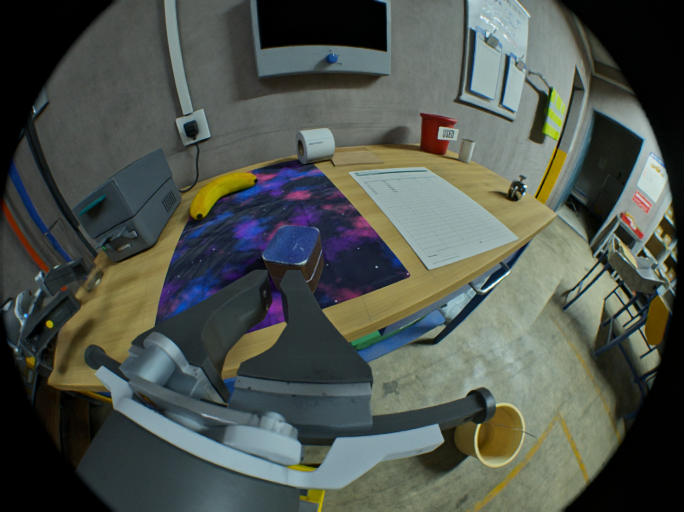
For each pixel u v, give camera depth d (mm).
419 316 328
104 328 135
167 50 177
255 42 245
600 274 571
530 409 545
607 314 701
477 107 579
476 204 300
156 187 259
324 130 404
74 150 164
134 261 229
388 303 172
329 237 239
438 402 733
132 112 233
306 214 279
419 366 888
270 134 463
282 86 378
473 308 641
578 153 1225
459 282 191
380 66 373
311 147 396
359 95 460
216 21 181
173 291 184
